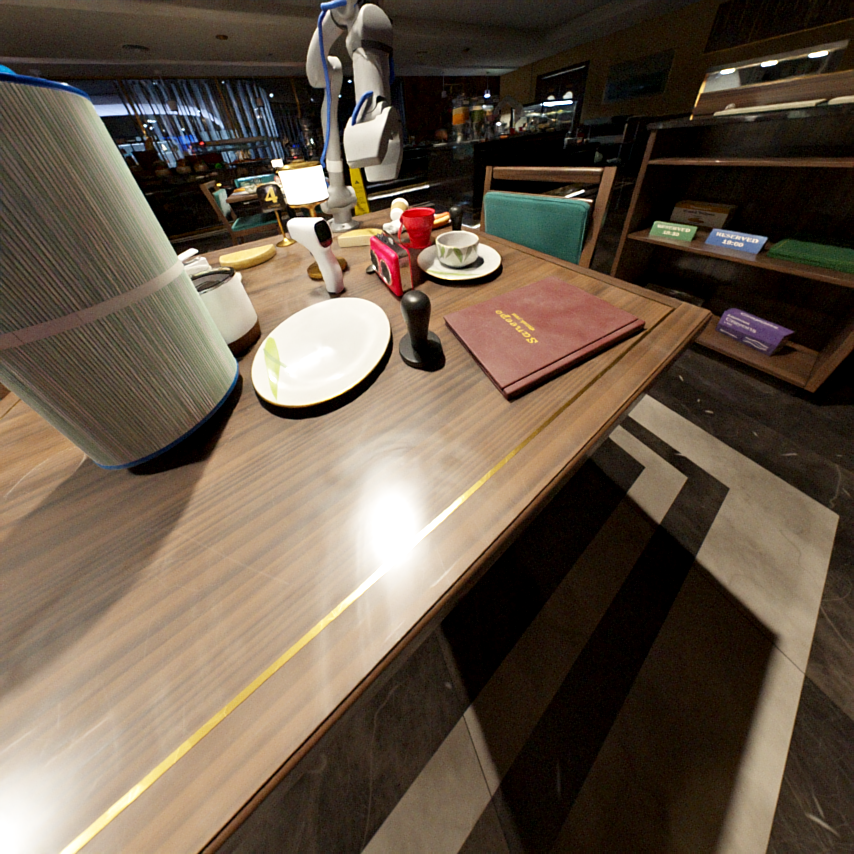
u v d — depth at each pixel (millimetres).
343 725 125
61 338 164
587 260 735
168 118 4041
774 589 529
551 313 334
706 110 1094
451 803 392
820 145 881
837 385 877
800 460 710
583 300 351
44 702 130
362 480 200
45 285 155
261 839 385
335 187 764
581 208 685
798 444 742
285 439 236
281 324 374
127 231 188
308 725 117
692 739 413
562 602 545
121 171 193
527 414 232
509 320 331
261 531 180
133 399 197
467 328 327
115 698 128
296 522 182
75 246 162
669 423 830
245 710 122
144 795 108
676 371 991
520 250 540
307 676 128
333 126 659
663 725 425
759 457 726
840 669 449
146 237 202
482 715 449
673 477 708
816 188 919
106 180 179
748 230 1038
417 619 139
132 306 190
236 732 117
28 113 145
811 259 779
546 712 445
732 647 478
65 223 158
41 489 221
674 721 426
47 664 140
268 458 223
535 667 483
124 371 190
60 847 101
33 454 251
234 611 149
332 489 197
